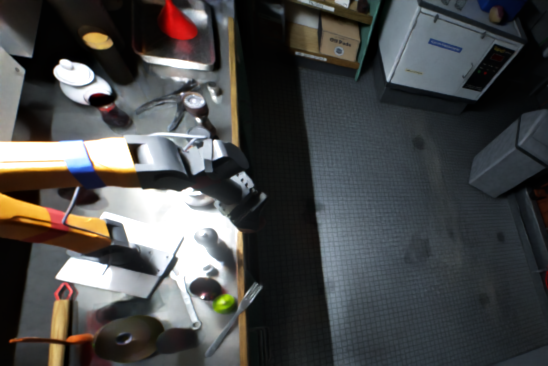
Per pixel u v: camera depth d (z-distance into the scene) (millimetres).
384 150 2246
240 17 2046
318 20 2110
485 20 1912
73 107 725
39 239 447
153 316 661
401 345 1800
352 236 1896
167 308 677
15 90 582
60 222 455
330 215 1877
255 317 1124
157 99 799
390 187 2156
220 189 532
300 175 1878
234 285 750
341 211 1920
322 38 1988
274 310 1560
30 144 337
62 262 625
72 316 605
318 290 1692
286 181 1824
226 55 953
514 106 3261
